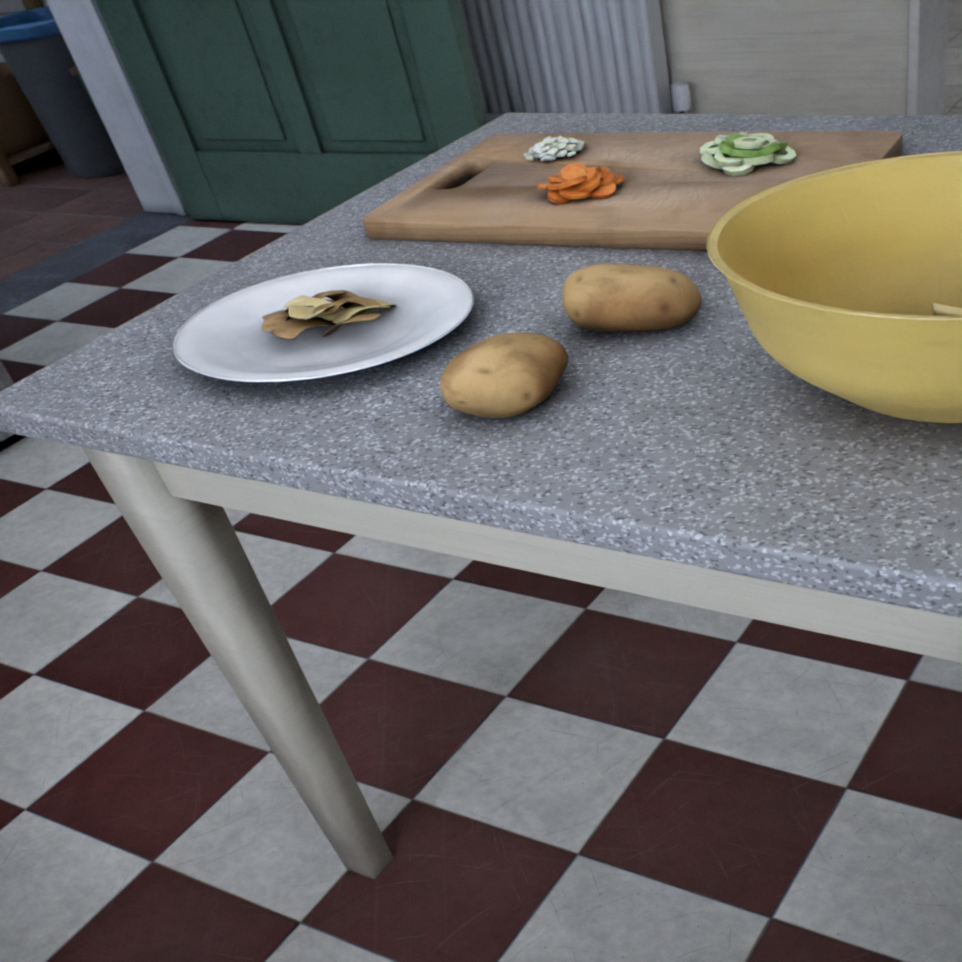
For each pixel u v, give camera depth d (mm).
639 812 1342
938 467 620
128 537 1988
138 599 1834
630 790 1371
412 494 688
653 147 1063
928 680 1447
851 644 1520
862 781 1333
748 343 765
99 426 802
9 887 1386
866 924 1183
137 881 1366
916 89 2749
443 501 679
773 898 1223
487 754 1452
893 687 1447
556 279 895
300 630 1710
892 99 2796
